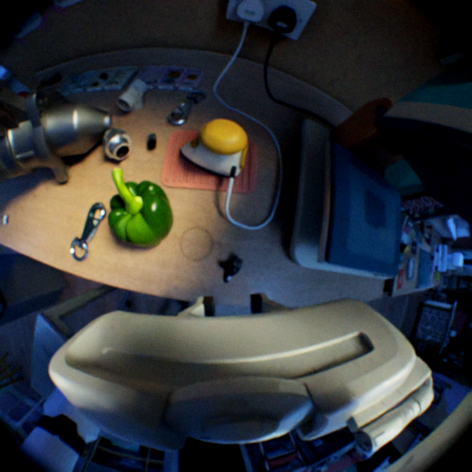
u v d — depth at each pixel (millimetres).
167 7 94
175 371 52
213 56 222
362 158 273
